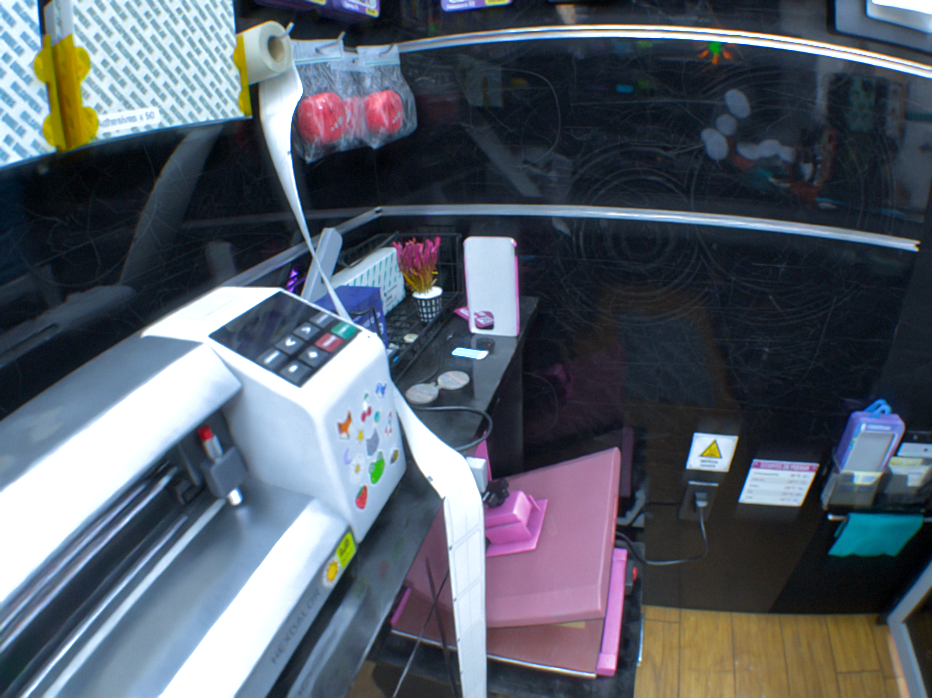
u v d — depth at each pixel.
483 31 0.654
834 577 0.947
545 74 0.663
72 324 0.323
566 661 0.707
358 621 0.307
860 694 0.782
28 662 0.183
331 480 0.325
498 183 0.769
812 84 0.544
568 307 0.838
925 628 0.740
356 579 0.341
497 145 0.739
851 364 0.717
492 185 0.773
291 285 0.613
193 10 0.332
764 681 0.897
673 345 0.812
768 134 0.604
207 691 0.206
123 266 0.371
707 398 0.838
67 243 0.309
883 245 0.610
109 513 0.265
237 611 0.250
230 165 0.488
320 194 0.670
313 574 0.299
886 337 0.673
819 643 0.946
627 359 0.851
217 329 0.317
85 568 0.261
